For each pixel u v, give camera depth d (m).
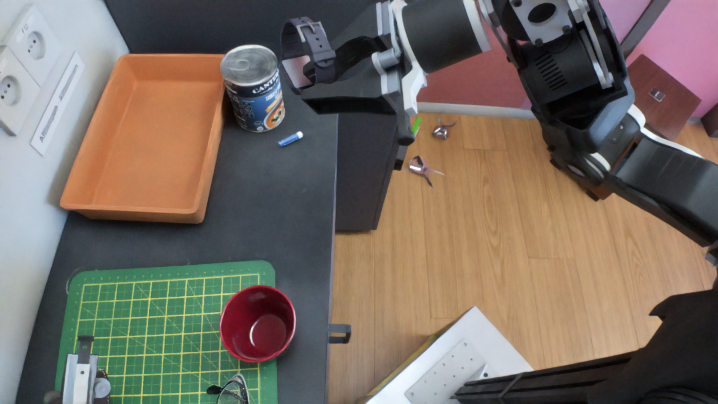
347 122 0.927
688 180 0.335
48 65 0.501
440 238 1.575
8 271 0.460
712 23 1.421
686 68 1.668
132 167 0.621
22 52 0.448
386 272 1.501
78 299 0.522
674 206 0.339
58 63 0.536
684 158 0.347
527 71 0.309
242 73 0.581
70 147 0.582
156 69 0.683
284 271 0.560
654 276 1.540
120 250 0.561
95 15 0.614
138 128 0.656
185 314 0.522
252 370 0.495
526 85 0.309
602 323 1.444
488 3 0.275
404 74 0.302
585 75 0.293
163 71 0.687
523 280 1.511
